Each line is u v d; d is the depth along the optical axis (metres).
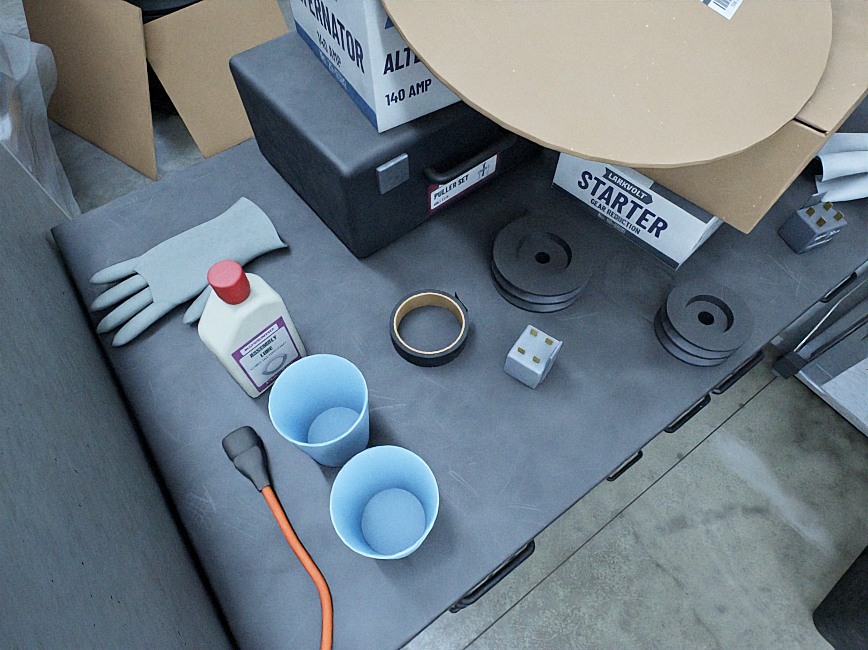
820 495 1.449
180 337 0.598
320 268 0.647
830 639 1.253
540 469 0.518
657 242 0.633
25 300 0.482
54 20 1.963
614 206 0.649
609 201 0.650
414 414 0.549
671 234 0.610
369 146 0.540
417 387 0.564
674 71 0.444
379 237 0.635
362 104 0.553
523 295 0.594
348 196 0.553
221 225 0.649
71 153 2.176
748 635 1.281
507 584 1.343
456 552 0.480
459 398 0.557
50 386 0.422
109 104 2.015
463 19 0.428
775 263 0.645
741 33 0.468
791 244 0.653
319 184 0.598
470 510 0.499
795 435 1.536
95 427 0.460
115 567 0.350
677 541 1.392
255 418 0.548
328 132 0.551
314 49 0.614
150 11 1.870
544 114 0.413
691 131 0.429
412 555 0.479
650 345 0.588
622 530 1.407
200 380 0.571
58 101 2.189
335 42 0.539
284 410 0.474
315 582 0.461
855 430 1.543
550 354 0.536
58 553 0.300
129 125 2.008
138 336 0.599
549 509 0.499
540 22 0.439
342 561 0.477
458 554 0.479
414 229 0.677
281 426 0.451
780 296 0.620
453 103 0.573
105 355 0.617
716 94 0.444
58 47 2.024
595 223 0.680
